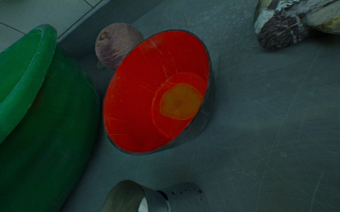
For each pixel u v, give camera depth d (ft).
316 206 0.442
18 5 1.317
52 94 0.711
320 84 0.526
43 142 0.652
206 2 1.039
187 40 0.650
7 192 0.609
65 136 0.733
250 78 0.658
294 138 0.495
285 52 0.630
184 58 0.750
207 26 0.931
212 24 0.917
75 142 0.780
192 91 0.722
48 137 0.667
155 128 0.730
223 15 0.905
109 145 0.895
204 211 0.503
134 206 0.447
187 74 0.787
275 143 0.512
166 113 0.745
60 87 0.767
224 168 0.554
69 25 1.496
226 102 0.664
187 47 0.686
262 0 0.600
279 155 0.494
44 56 0.690
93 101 0.965
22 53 1.289
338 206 0.434
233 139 0.584
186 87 0.749
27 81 0.597
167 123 0.717
